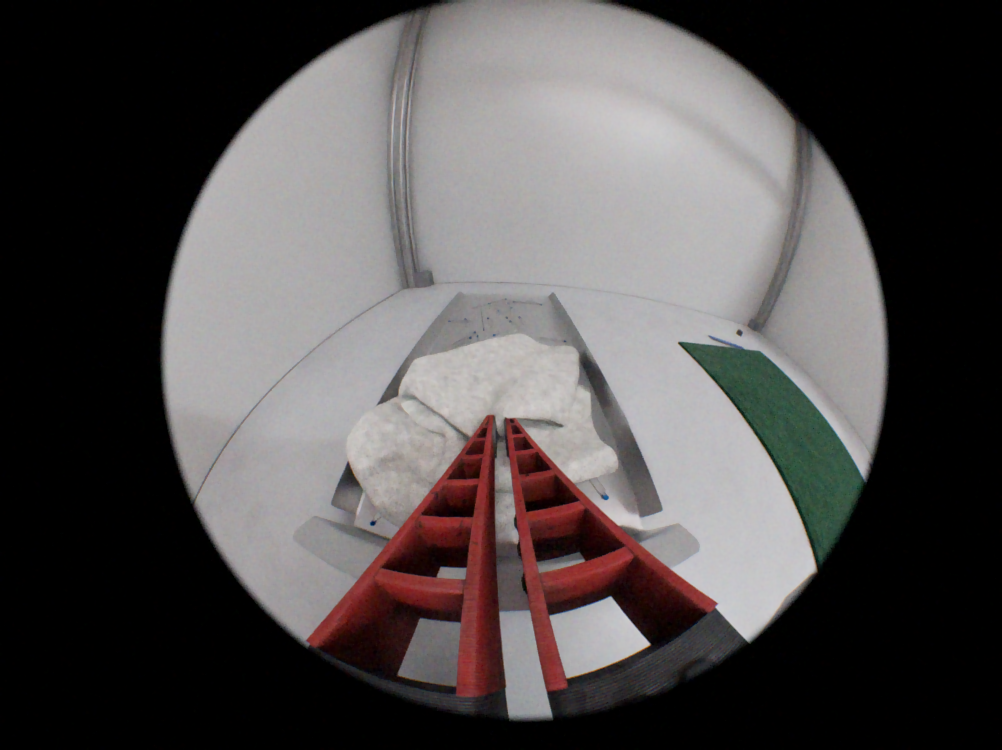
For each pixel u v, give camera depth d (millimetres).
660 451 104
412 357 152
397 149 197
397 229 316
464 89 139
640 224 324
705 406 135
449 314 253
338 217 169
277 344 116
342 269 214
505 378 128
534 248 385
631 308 348
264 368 97
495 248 387
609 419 123
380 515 62
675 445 106
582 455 88
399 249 344
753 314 401
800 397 116
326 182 116
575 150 240
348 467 64
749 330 390
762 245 250
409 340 207
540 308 299
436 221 342
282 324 122
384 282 334
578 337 193
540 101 168
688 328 298
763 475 63
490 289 384
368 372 155
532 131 218
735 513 52
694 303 423
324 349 182
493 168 273
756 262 291
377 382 145
